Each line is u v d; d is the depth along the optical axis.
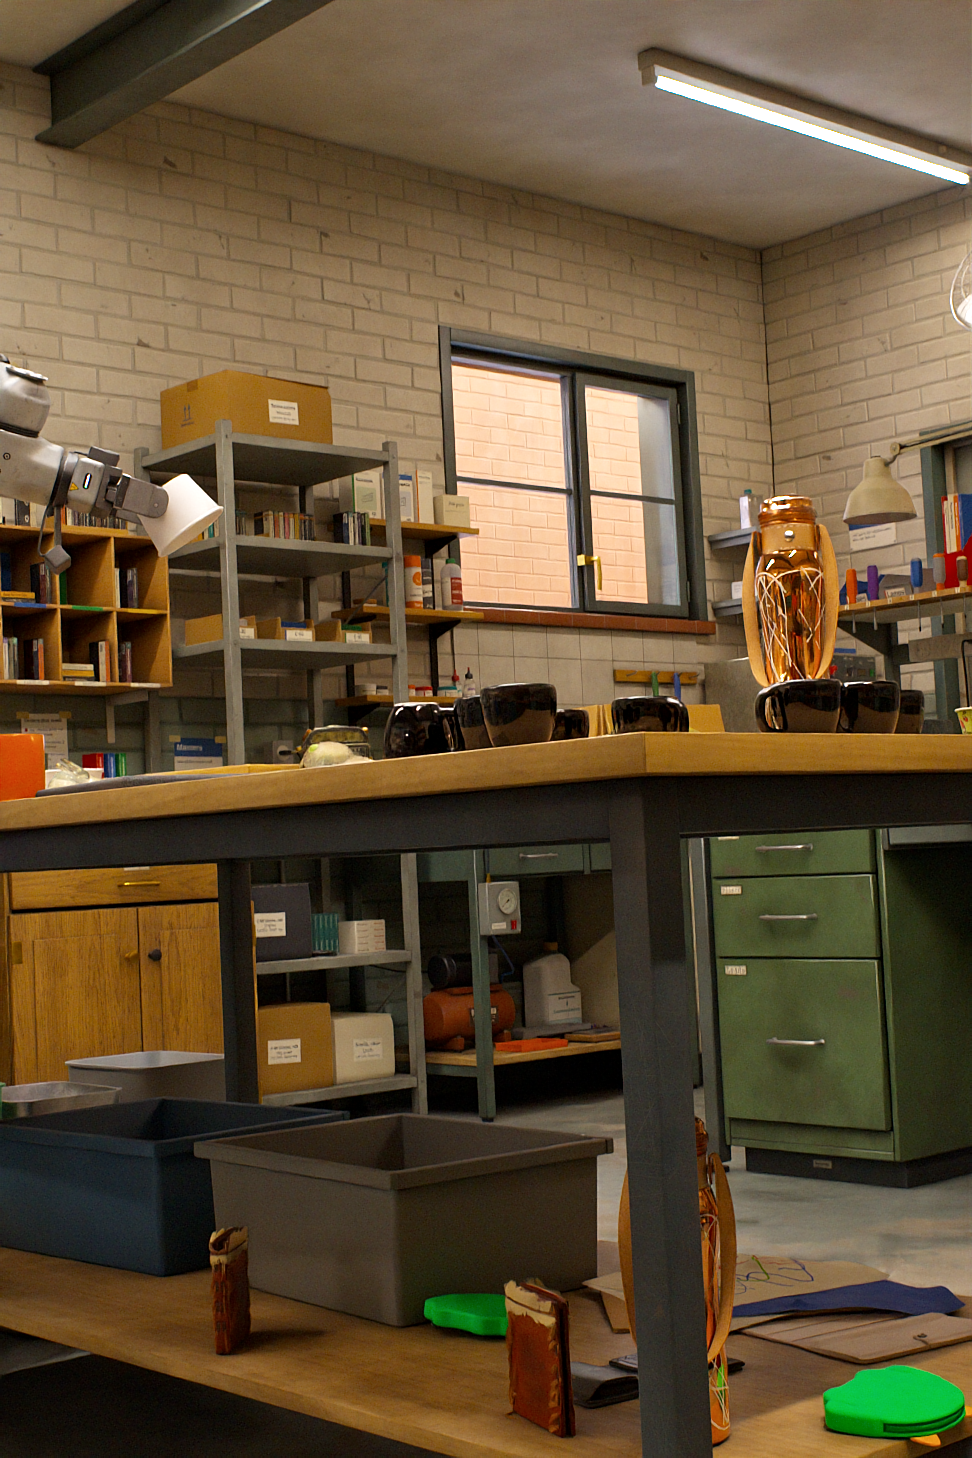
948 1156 4.220
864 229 7.119
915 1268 3.355
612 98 5.889
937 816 1.809
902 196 6.916
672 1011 1.554
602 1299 2.291
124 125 5.652
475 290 6.495
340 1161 2.621
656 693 6.822
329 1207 2.295
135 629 5.447
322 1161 2.294
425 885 6.153
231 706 5.192
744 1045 4.373
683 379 7.120
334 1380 1.988
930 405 6.904
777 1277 2.282
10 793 2.469
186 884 4.909
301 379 5.995
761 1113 4.335
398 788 1.694
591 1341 2.097
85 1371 2.926
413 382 6.289
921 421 6.926
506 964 6.351
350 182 6.183
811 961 4.237
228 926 3.292
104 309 5.560
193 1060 3.500
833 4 5.302
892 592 4.776
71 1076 3.429
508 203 6.630
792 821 1.675
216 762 5.680
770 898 4.322
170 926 4.869
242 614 5.788
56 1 5.059
